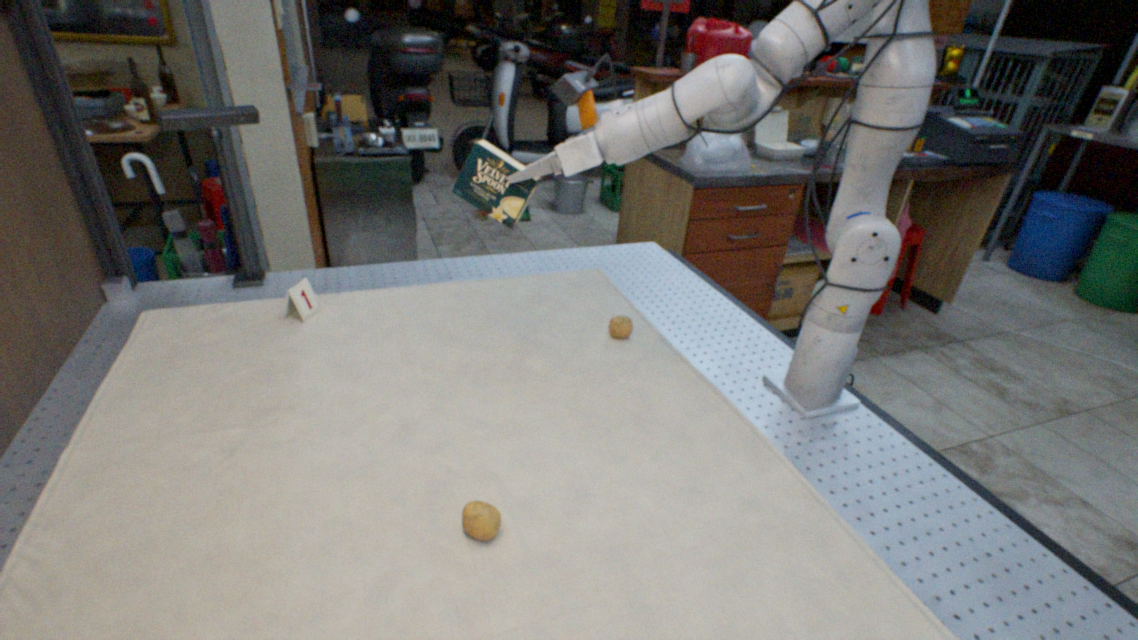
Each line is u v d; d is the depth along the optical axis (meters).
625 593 0.657
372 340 1.086
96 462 0.773
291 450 0.818
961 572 0.717
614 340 1.150
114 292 1.140
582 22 9.547
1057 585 0.710
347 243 2.638
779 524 0.762
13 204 0.874
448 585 0.650
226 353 1.015
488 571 0.669
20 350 0.842
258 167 1.781
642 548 0.713
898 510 0.801
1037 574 0.722
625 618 0.630
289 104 1.800
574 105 4.652
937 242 3.113
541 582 0.661
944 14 4.295
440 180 4.749
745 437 0.915
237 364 0.989
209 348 1.025
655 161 2.357
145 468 0.769
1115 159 5.315
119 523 0.691
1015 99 3.842
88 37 2.949
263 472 0.778
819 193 3.013
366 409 0.909
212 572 0.643
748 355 1.138
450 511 0.743
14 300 0.844
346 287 1.269
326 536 0.696
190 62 3.168
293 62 3.102
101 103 2.608
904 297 3.224
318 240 2.345
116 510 0.707
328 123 2.850
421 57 3.837
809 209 3.092
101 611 0.596
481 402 0.945
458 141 4.646
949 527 0.780
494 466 0.816
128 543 0.668
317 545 0.684
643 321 1.228
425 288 1.291
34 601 0.600
